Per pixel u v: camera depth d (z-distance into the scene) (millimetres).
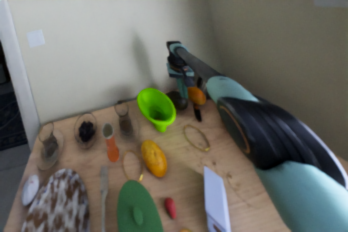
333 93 307
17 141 1101
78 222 277
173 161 338
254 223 234
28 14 541
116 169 349
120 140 414
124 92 566
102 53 557
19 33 542
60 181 344
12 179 854
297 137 114
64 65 553
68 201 311
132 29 559
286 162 109
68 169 362
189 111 450
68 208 301
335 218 88
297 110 374
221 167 308
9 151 1037
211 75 201
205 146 351
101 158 380
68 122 520
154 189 300
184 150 354
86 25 551
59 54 551
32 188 332
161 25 564
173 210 258
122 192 282
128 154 374
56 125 520
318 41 310
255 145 120
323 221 90
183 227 247
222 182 267
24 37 543
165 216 263
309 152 107
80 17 550
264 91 443
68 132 480
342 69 288
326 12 291
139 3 557
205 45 574
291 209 100
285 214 103
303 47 335
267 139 118
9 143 1100
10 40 527
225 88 174
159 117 448
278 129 120
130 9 557
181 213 262
